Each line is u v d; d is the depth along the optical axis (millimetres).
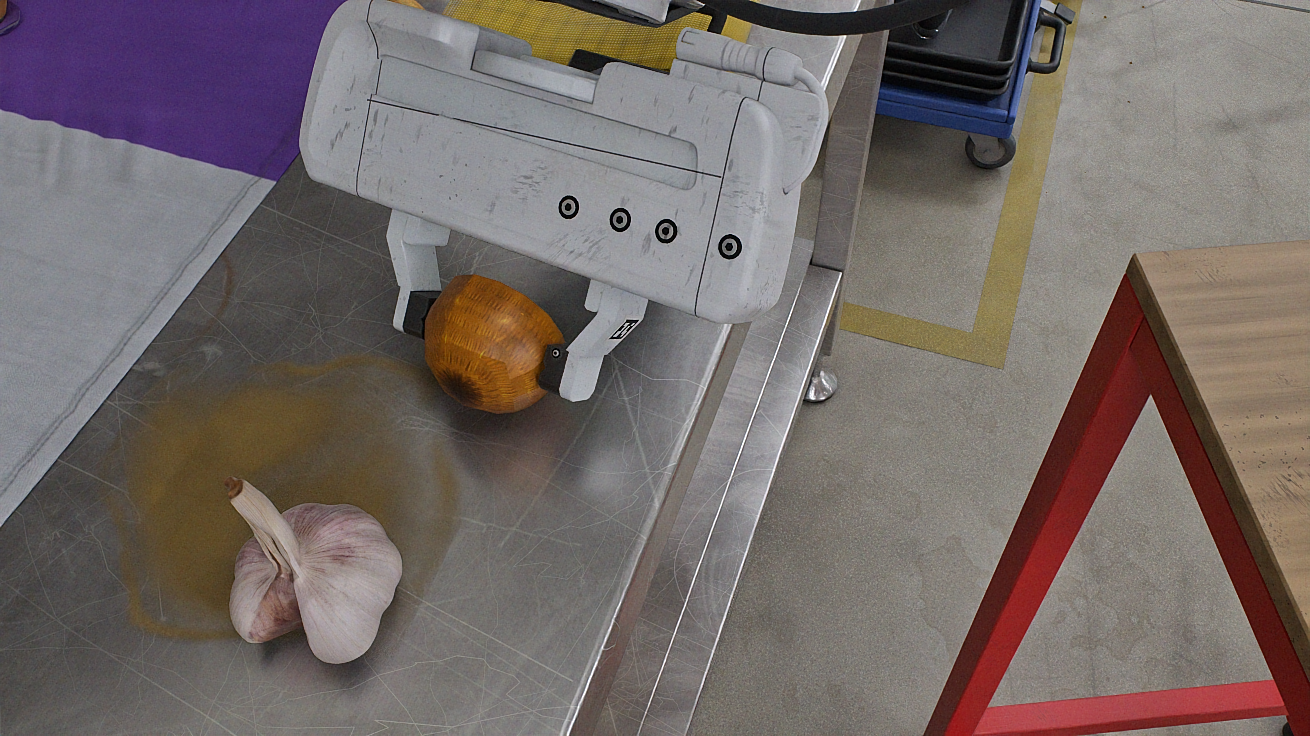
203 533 444
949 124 1763
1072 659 1369
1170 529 1469
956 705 1110
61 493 456
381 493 453
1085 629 1391
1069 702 1198
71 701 406
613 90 410
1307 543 561
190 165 564
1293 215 1790
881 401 1592
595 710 427
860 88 1192
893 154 1881
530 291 515
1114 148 1883
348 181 466
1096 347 733
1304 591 546
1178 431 641
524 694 405
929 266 1737
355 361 493
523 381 444
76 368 491
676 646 1115
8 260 527
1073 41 2044
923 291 1708
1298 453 591
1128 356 700
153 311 509
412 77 452
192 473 461
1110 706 1195
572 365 436
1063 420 795
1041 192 1826
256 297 515
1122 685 1349
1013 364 1627
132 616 424
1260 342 634
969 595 1419
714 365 490
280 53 614
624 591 429
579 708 403
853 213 1324
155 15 634
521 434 470
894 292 1708
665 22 450
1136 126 1913
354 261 527
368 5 445
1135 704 1196
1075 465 790
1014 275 1723
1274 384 617
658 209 406
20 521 449
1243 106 1939
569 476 458
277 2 640
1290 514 571
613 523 445
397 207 457
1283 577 551
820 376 1589
